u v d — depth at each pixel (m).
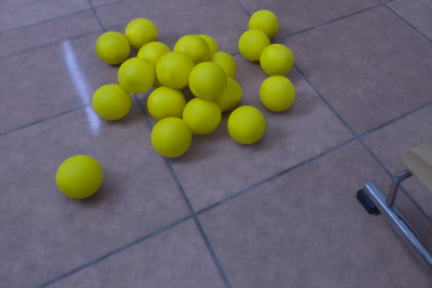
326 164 0.841
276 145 0.870
